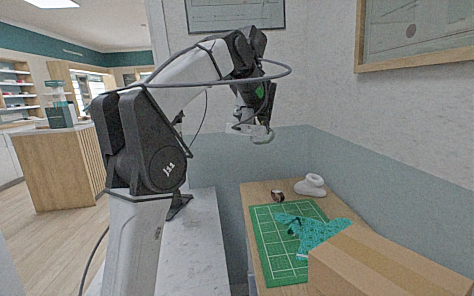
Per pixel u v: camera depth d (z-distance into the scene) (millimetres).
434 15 427
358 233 478
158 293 531
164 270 599
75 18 4300
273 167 1191
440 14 416
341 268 393
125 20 4621
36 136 2385
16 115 4061
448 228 445
